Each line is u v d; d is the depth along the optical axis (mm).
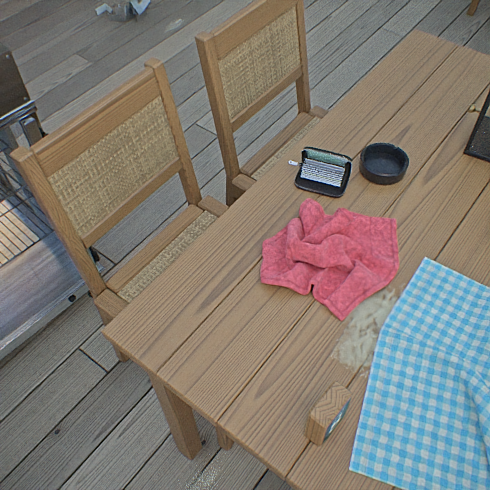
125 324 946
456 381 863
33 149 1052
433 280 989
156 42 2812
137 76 1191
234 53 1382
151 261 1398
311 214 1054
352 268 989
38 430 1582
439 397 854
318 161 1126
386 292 978
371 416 837
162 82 1248
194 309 963
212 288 989
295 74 1629
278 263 1011
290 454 807
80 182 1174
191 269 1016
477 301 958
